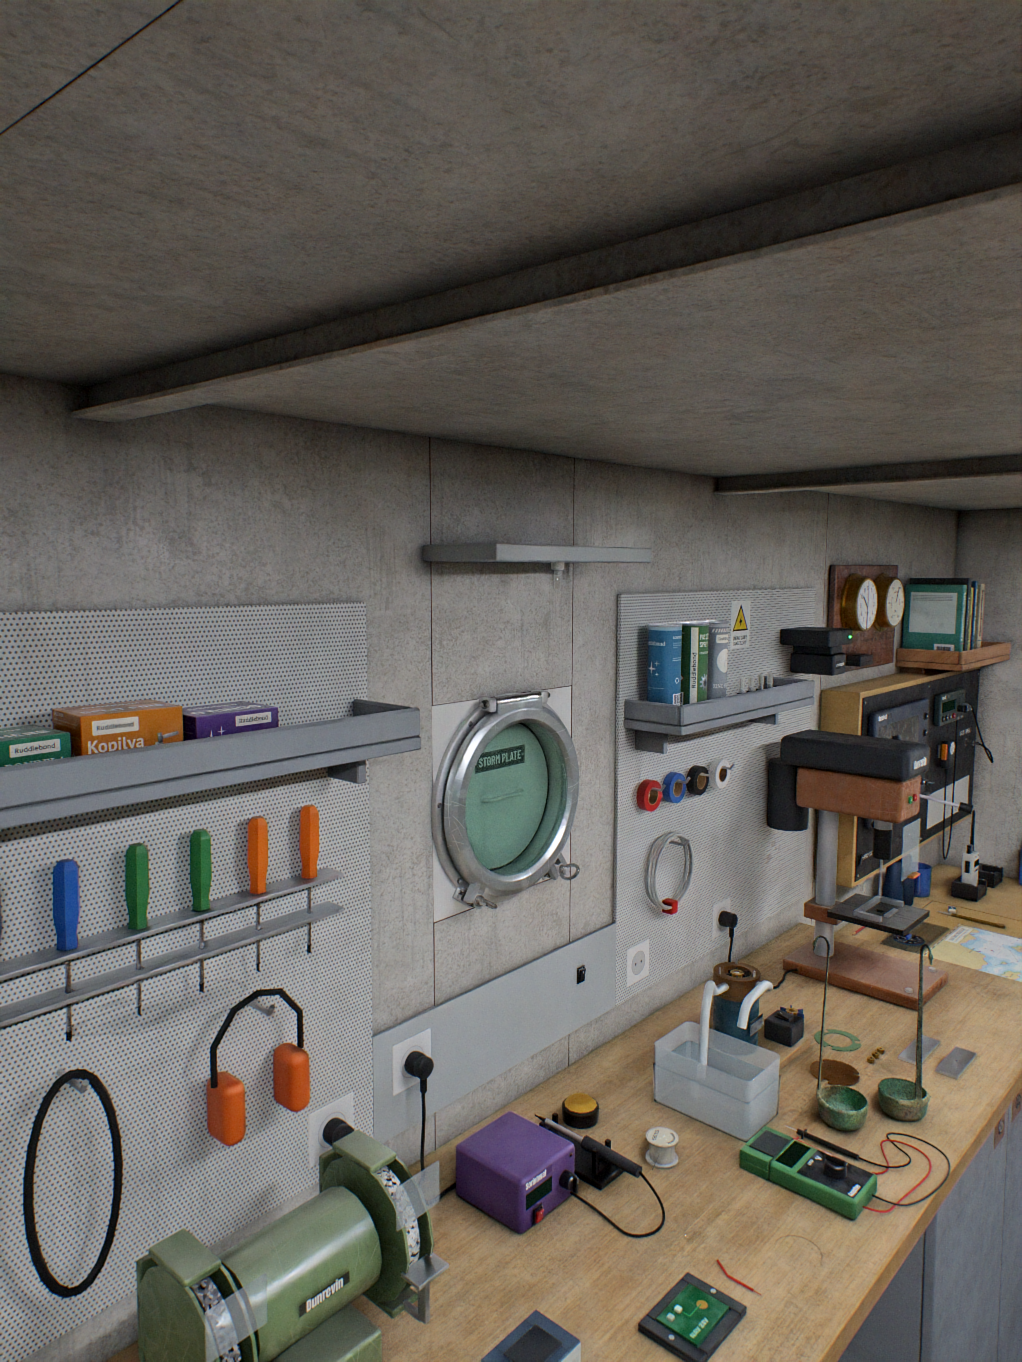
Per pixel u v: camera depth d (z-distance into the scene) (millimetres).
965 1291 1753
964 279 673
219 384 867
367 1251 1157
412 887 1517
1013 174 449
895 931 2135
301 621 1304
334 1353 1135
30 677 1046
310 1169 1397
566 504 1728
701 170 487
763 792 2385
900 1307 1647
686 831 2120
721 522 2144
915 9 352
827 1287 1307
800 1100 1754
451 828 1531
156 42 374
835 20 358
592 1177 1512
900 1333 1652
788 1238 1399
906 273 658
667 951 2100
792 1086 1801
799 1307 1272
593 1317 1252
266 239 591
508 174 492
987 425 1356
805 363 941
